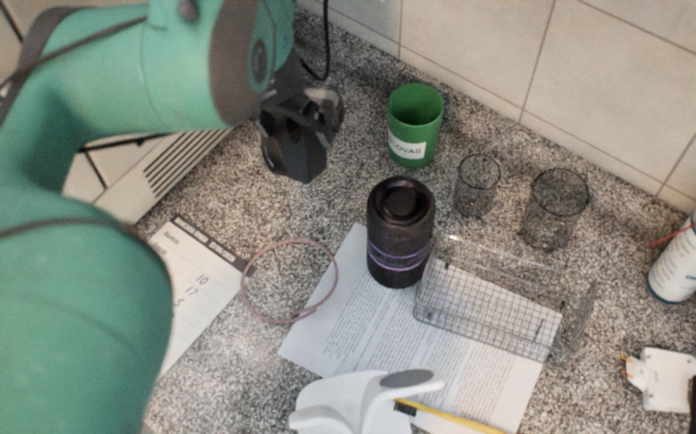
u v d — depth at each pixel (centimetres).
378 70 106.1
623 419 83.1
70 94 49.9
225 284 92.5
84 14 51.1
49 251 32.7
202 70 48.0
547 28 81.8
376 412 82.5
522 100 93.1
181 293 91.9
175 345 88.2
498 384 85.4
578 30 79.3
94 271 32.8
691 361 84.6
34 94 47.7
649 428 82.6
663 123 81.3
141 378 33.2
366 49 104.3
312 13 108.2
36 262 32.2
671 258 84.0
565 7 78.2
